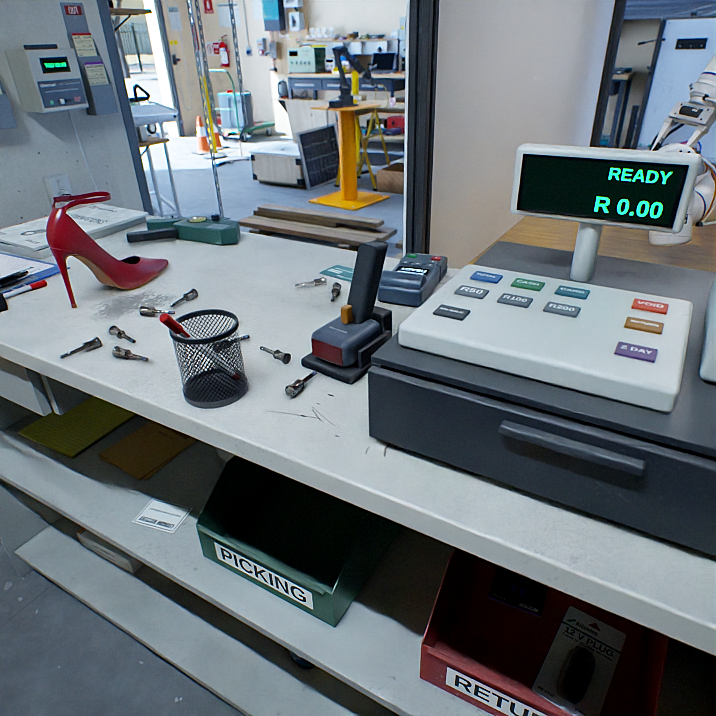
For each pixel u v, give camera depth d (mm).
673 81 4482
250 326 867
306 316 892
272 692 1178
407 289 896
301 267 1083
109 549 1457
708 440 434
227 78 8606
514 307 590
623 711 788
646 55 5798
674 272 731
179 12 8168
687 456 433
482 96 1345
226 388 670
